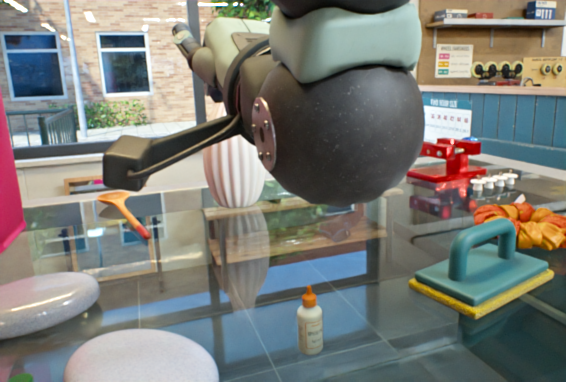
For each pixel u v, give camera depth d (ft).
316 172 0.511
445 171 2.443
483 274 1.169
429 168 2.532
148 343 0.863
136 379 0.763
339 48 0.466
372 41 0.476
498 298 1.097
